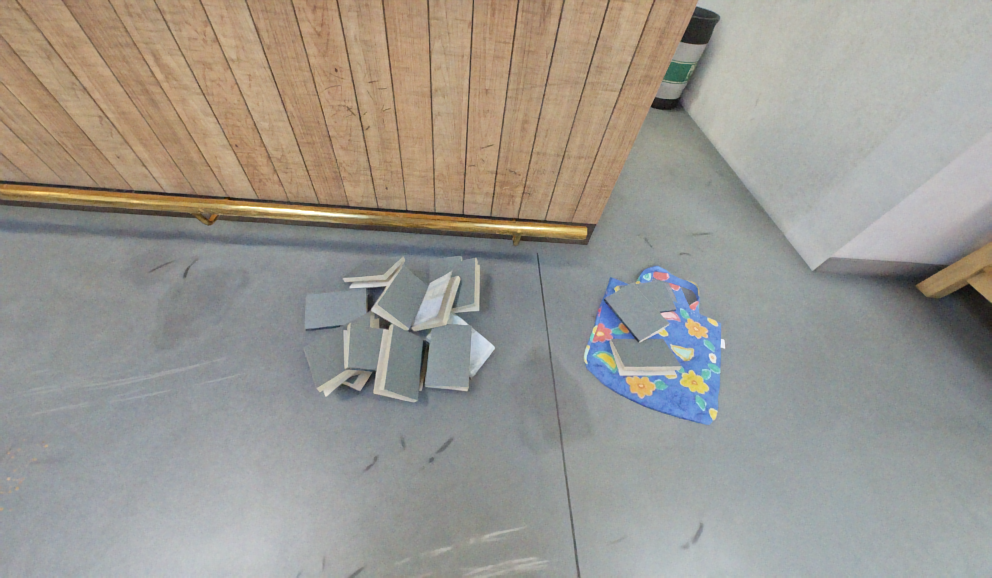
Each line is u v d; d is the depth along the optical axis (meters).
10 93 0.852
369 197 1.106
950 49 0.978
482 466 0.789
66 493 0.684
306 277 1.071
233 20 0.739
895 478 0.866
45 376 0.816
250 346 0.913
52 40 0.765
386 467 0.769
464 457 0.797
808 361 1.063
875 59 1.160
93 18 0.735
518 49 0.785
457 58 0.798
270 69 0.816
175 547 0.651
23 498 0.673
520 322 1.046
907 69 1.073
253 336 0.931
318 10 0.727
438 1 0.716
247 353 0.900
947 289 1.257
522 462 0.803
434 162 1.010
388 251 1.173
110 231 1.107
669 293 1.182
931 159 1.005
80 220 1.123
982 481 0.884
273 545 0.667
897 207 1.089
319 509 0.709
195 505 0.693
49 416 0.765
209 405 0.812
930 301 1.289
